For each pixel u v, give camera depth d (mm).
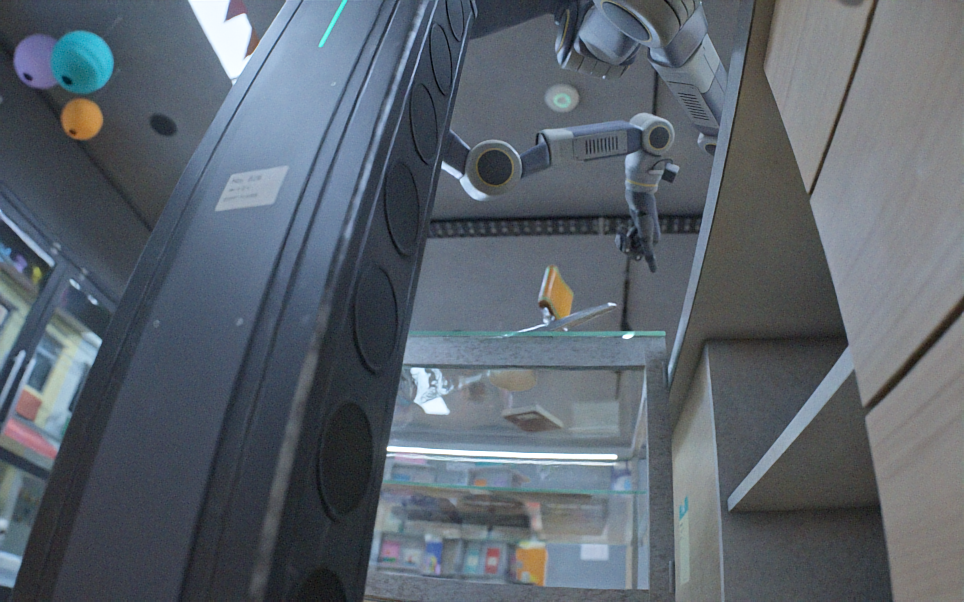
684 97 651
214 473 243
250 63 451
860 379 284
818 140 337
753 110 490
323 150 355
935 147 204
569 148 939
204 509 234
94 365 297
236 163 367
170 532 228
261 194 341
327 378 282
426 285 4672
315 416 267
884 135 249
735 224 622
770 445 731
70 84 2526
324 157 351
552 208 3779
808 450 485
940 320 206
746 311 764
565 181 3560
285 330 280
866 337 278
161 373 280
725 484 714
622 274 4314
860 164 279
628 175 1018
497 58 2851
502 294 4685
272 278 302
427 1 451
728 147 530
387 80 385
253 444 248
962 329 190
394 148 378
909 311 233
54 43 2528
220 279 308
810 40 333
